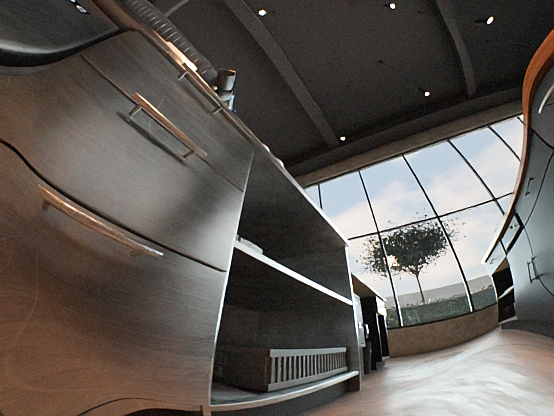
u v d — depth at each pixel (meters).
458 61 3.217
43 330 0.116
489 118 3.693
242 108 4.603
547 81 0.379
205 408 0.235
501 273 1.561
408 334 2.501
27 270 0.129
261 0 2.788
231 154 0.561
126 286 0.240
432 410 0.261
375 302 1.779
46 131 0.195
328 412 0.432
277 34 3.323
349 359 0.874
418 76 3.744
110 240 0.245
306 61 3.726
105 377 0.137
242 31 3.277
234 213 0.485
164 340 0.248
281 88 4.203
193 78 0.512
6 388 0.100
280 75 3.977
